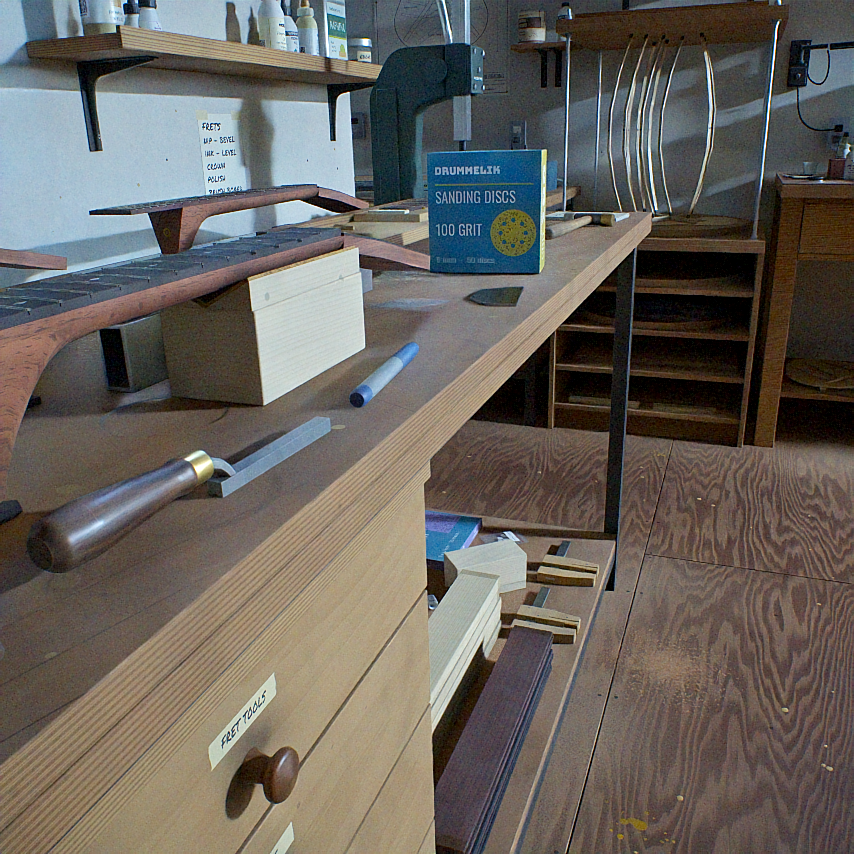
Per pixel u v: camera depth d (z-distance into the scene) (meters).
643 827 1.296
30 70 1.043
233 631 0.334
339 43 1.633
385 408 0.521
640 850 1.256
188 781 0.416
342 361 0.633
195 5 1.336
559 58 3.250
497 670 1.346
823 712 1.539
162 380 0.596
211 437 0.479
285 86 1.620
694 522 2.305
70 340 0.394
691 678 1.650
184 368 0.544
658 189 3.285
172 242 0.997
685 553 2.138
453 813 1.062
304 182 1.729
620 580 2.020
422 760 0.784
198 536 0.359
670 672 1.669
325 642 0.554
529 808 1.194
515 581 1.716
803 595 1.928
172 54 1.072
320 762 0.565
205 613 0.316
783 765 1.414
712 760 1.432
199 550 0.347
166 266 0.467
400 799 0.734
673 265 3.110
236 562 0.336
